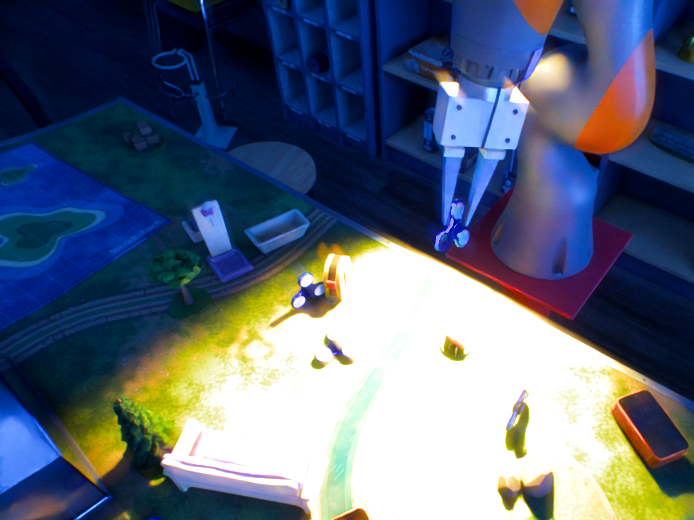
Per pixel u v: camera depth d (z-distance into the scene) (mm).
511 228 1197
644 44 872
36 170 1230
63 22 3603
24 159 1252
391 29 2356
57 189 1194
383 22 2293
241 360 931
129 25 3664
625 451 845
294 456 773
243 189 1218
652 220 2382
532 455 825
